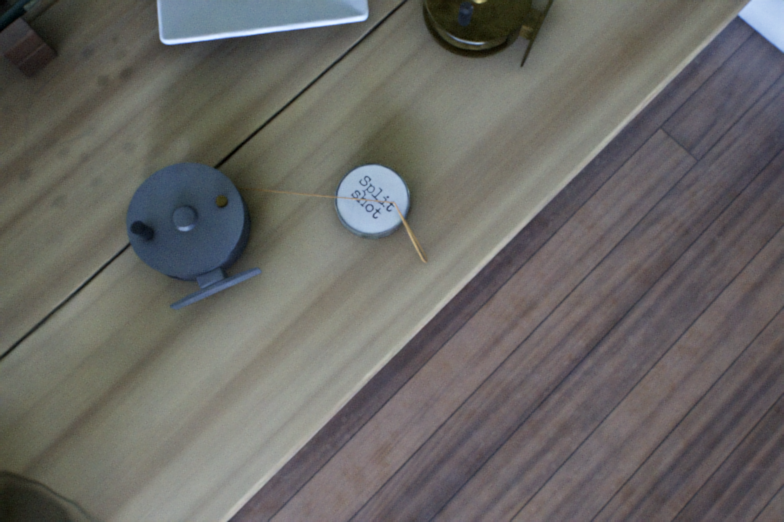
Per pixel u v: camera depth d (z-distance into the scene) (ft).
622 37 1.547
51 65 1.534
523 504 3.993
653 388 4.138
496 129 1.498
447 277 1.426
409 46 1.543
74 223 1.453
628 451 4.058
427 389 4.139
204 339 1.399
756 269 4.299
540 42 1.544
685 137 4.494
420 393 4.134
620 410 4.110
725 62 4.612
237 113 1.508
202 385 1.378
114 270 1.431
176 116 1.507
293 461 4.049
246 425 1.361
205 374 1.383
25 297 1.418
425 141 1.493
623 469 4.035
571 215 4.378
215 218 1.377
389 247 1.440
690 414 4.104
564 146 1.489
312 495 4.007
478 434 4.081
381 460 4.049
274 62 1.535
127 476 1.340
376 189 1.427
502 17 1.475
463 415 4.105
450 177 1.474
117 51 1.542
